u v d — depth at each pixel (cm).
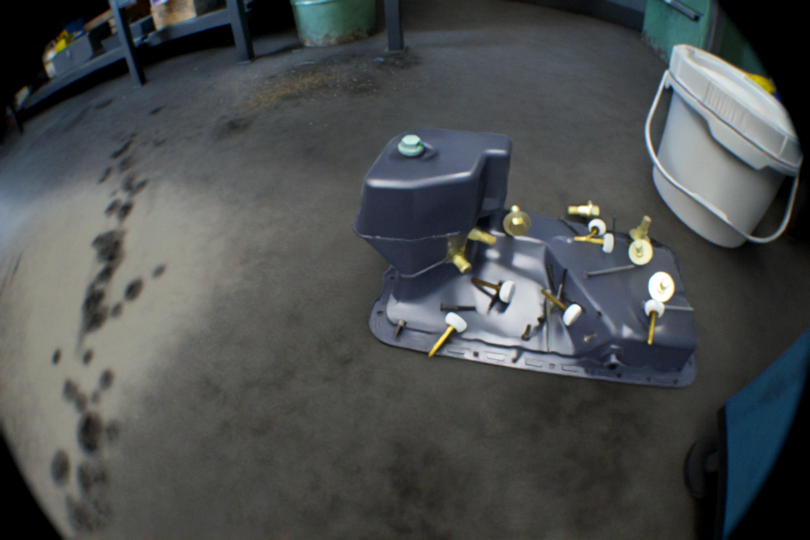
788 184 62.3
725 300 43.0
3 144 151.9
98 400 39.4
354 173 63.1
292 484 34.3
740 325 39.9
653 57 111.2
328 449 36.6
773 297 41.7
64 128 111.8
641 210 55.1
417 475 34.6
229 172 66.8
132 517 29.9
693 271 46.8
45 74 179.8
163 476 33.9
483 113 73.8
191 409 39.3
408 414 38.7
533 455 34.7
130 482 32.8
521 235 44.5
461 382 40.5
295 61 101.2
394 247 40.4
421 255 41.0
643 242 44.3
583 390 38.4
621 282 42.1
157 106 96.4
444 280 45.5
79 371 42.0
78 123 109.3
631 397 37.0
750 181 37.4
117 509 30.2
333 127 73.1
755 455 17.0
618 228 52.8
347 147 68.1
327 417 38.8
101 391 40.2
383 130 71.0
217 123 80.6
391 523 31.6
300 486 34.2
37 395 38.7
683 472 29.8
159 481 33.4
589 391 38.2
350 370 42.1
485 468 34.5
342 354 43.4
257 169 66.3
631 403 36.5
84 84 162.4
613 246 48.0
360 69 91.8
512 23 121.4
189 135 79.0
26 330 46.7
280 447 36.8
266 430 38.0
